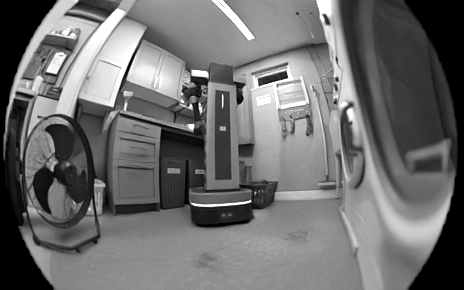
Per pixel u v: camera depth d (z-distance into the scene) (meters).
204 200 0.946
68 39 0.418
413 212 0.050
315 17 1.169
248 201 1.061
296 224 0.868
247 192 1.059
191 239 0.714
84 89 0.758
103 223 0.629
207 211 0.933
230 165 1.103
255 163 2.105
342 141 0.819
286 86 1.969
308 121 1.704
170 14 1.220
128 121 1.075
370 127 0.255
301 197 1.655
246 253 0.562
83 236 0.354
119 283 0.199
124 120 1.040
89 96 0.819
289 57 1.970
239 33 1.715
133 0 0.645
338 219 0.754
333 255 0.377
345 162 0.774
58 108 0.429
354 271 0.214
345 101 0.646
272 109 2.061
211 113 1.129
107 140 1.246
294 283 0.289
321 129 1.635
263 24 1.510
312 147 1.682
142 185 1.137
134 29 1.142
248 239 0.725
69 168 0.340
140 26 1.207
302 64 1.840
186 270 0.402
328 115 1.592
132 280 0.248
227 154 1.110
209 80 1.232
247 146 2.216
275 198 1.848
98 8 0.603
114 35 0.923
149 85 1.490
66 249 0.152
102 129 1.164
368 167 0.252
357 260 0.263
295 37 1.669
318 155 1.624
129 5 0.688
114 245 0.432
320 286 0.228
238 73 2.508
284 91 1.981
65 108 0.489
